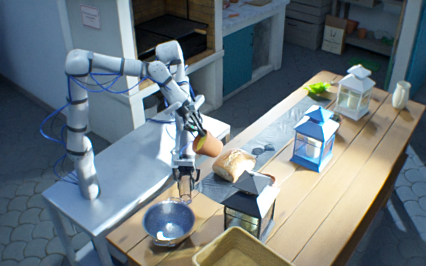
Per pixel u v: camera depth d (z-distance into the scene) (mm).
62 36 2969
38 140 3458
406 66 3558
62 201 1781
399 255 2411
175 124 2282
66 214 1724
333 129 1919
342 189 1867
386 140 2203
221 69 3698
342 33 4867
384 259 2392
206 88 3811
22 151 3322
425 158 3258
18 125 3668
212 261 1496
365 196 1824
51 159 3229
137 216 1720
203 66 3690
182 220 1655
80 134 1560
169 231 1629
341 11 5481
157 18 3547
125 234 1631
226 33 3542
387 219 2684
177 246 1591
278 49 4472
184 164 1706
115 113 3120
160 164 2019
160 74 1496
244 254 1546
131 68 1465
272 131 2269
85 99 1476
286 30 5298
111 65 1450
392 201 2830
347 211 1746
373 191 1852
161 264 1508
